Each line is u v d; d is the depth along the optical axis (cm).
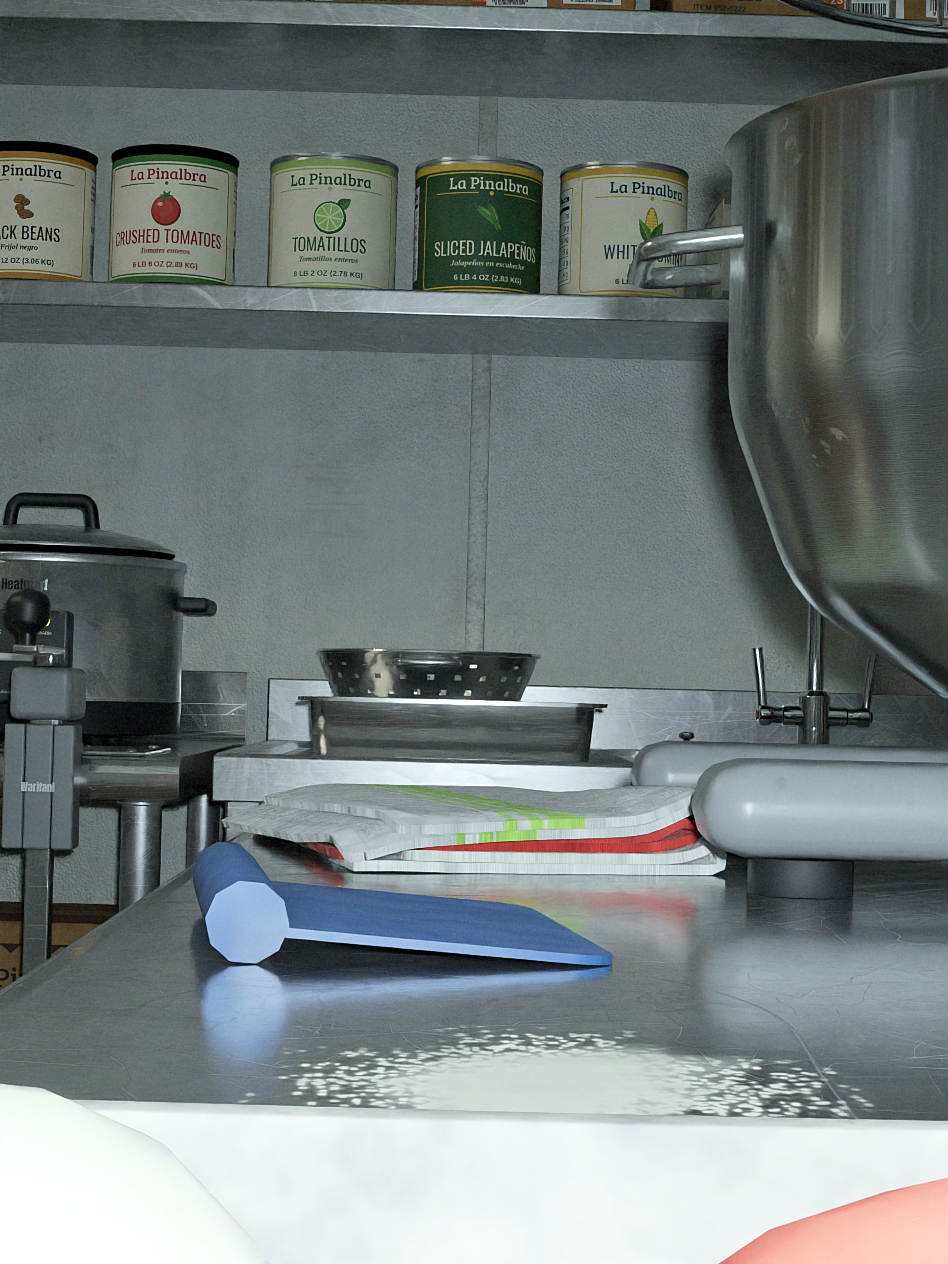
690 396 299.7
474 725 238.9
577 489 299.2
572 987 57.0
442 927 64.9
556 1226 25.3
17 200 275.3
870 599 96.4
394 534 298.9
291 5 269.9
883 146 91.3
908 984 59.3
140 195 276.1
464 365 299.6
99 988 54.4
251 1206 25.3
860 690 298.8
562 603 298.8
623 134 300.7
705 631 298.8
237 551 298.6
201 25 271.1
